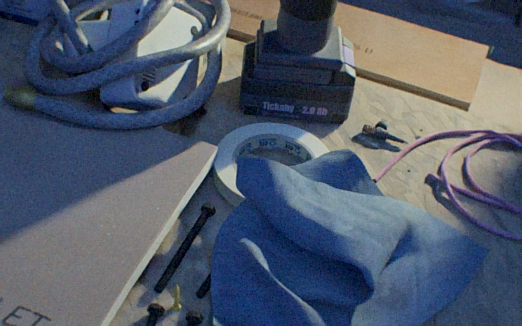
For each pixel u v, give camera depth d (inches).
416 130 33.86
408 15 101.61
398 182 31.43
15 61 34.77
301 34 30.97
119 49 29.40
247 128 31.76
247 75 32.37
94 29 33.16
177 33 31.80
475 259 28.78
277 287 25.46
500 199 30.72
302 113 33.23
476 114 55.93
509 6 102.57
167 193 27.91
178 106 30.53
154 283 26.75
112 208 27.15
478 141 33.74
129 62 29.27
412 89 56.33
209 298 26.53
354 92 35.35
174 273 27.14
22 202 26.95
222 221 29.07
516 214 30.75
